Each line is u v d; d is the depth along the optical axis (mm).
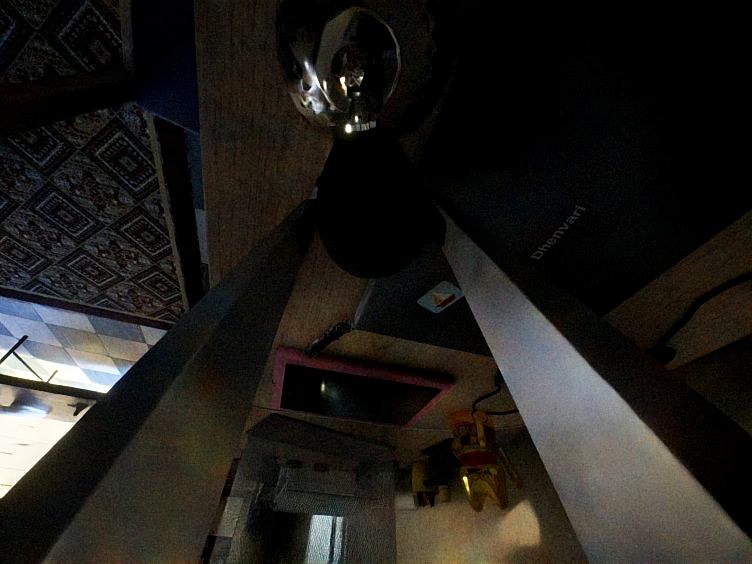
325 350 363
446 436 580
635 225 191
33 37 703
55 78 325
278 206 219
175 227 1119
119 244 1191
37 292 1435
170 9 350
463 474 426
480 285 55
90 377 2134
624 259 212
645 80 134
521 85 138
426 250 213
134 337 1709
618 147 156
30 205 1065
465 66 141
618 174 167
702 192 172
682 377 371
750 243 225
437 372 393
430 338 294
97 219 1104
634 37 123
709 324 300
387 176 75
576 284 232
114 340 1742
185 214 1075
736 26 118
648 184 170
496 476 404
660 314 291
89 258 1254
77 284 1381
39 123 301
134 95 423
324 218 83
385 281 238
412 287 242
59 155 924
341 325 303
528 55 130
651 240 199
